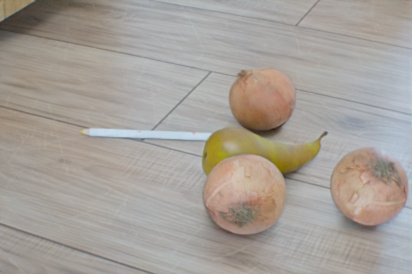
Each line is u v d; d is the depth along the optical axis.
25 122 0.914
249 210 0.697
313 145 0.831
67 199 0.784
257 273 0.693
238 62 1.055
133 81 1.005
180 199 0.788
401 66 1.055
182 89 0.987
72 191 0.796
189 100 0.963
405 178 0.729
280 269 0.698
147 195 0.793
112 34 1.130
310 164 0.845
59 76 1.015
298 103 0.961
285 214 0.768
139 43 1.104
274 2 1.245
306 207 0.779
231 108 0.885
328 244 0.729
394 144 0.882
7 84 0.996
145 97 0.968
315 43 1.113
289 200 0.788
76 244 0.724
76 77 1.013
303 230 0.747
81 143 0.876
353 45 1.110
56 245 0.722
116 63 1.049
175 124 0.914
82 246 0.722
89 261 0.704
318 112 0.942
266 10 1.215
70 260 0.704
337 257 0.713
